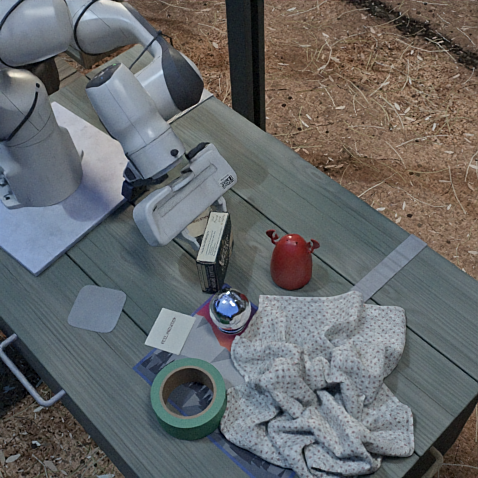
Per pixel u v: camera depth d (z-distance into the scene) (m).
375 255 1.200
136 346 1.111
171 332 1.121
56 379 1.082
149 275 1.193
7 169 1.221
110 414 1.043
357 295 1.120
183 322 1.132
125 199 1.291
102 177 1.320
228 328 1.075
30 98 1.127
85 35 1.253
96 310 1.153
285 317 1.088
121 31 1.243
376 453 0.963
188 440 1.014
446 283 1.160
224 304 1.060
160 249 1.226
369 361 1.030
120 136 1.095
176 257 1.214
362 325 1.106
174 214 1.121
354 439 0.932
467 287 1.154
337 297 1.141
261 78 1.893
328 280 1.173
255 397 1.030
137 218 1.110
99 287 1.181
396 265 1.183
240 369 1.071
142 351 1.105
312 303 1.142
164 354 1.100
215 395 1.002
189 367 1.031
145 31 1.208
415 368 1.069
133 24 1.221
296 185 1.304
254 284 1.174
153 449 1.008
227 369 1.079
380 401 1.034
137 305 1.158
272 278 1.169
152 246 1.231
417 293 1.150
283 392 0.989
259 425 0.996
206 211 1.273
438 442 1.264
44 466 1.586
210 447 1.006
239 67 1.841
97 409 1.049
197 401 1.049
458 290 1.151
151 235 1.103
